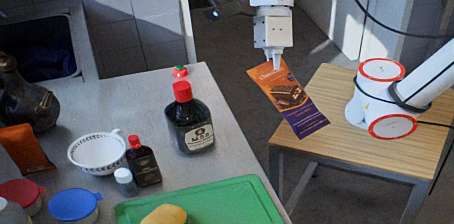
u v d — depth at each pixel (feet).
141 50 6.723
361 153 4.906
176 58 7.028
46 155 3.779
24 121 3.896
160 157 4.093
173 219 3.454
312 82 5.629
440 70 4.075
